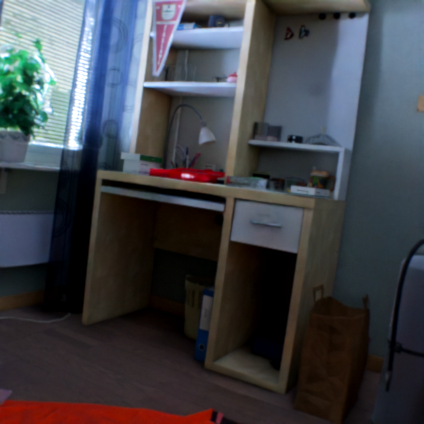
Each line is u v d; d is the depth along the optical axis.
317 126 2.166
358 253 2.122
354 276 2.130
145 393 1.631
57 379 1.644
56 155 2.504
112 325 2.300
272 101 2.279
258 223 1.767
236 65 2.396
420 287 1.384
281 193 1.777
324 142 2.150
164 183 2.016
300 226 1.720
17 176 2.260
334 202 1.938
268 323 2.297
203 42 2.345
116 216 2.323
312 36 2.176
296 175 2.218
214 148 2.460
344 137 2.104
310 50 2.181
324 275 1.973
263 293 2.279
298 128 2.213
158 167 2.317
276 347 1.992
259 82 2.201
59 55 2.476
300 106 2.207
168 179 2.006
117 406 1.513
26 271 2.390
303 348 1.616
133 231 2.459
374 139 2.086
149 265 2.628
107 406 1.492
